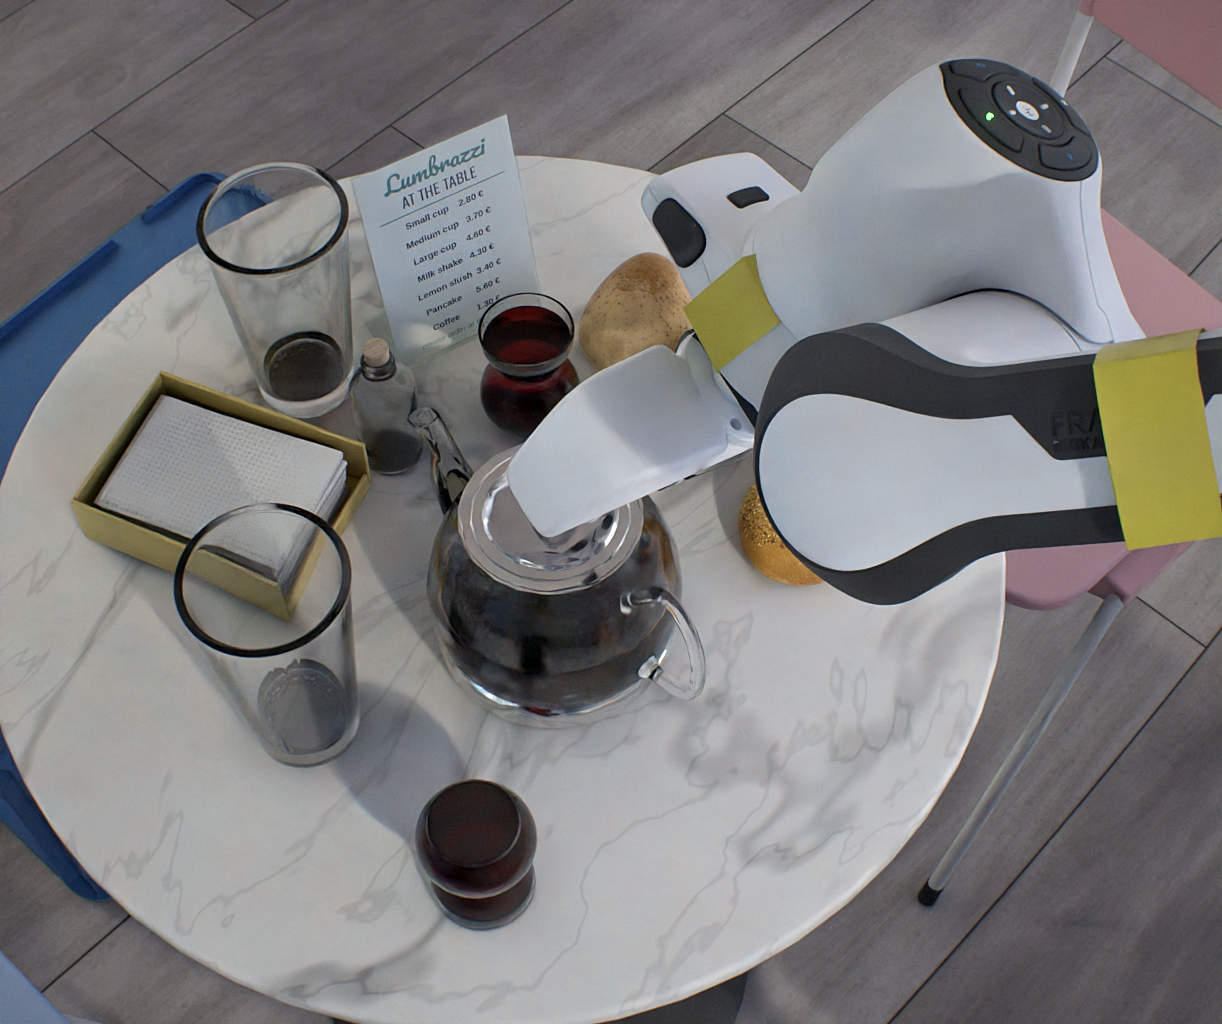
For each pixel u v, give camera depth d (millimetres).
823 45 2404
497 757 984
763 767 978
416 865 947
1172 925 1675
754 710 998
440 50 2407
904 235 676
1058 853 1726
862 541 616
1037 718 1491
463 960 915
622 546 924
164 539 1019
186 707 1003
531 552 918
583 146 2295
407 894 937
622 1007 900
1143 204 2231
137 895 936
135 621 1036
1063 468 564
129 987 1657
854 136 693
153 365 1147
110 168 2292
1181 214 2221
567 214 1216
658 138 2301
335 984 908
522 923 927
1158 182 2254
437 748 988
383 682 1012
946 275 683
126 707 1003
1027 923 1684
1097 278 665
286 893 938
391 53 2406
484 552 923
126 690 1010
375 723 997
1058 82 1588
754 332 744
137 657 1022
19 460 1105
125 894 937
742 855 948
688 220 769
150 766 982
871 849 948
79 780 976
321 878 943
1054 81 1591
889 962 1666
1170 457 535
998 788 1559
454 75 2377
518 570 915
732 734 990
